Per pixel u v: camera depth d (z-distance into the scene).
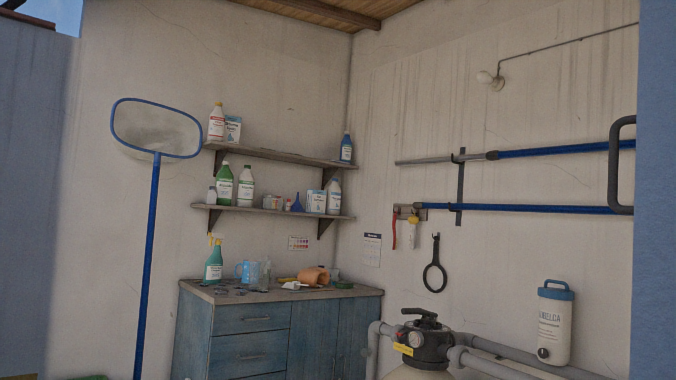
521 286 1.821
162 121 2.154
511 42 1.989
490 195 1.989
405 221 2.404
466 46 2.196
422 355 1.672
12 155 1.842
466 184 2.103
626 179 1.550
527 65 1.911
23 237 1.862
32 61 1.889
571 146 1.664
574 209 1.621
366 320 2.397
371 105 2.756
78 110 1.993
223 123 2.263
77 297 1.982
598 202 1.616
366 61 2.848
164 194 2.222
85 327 2.000
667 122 0.129
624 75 1.592
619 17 1.628
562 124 1.757
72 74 1.980
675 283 0.123
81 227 1.995
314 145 2.798
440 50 2.335
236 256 2.460
